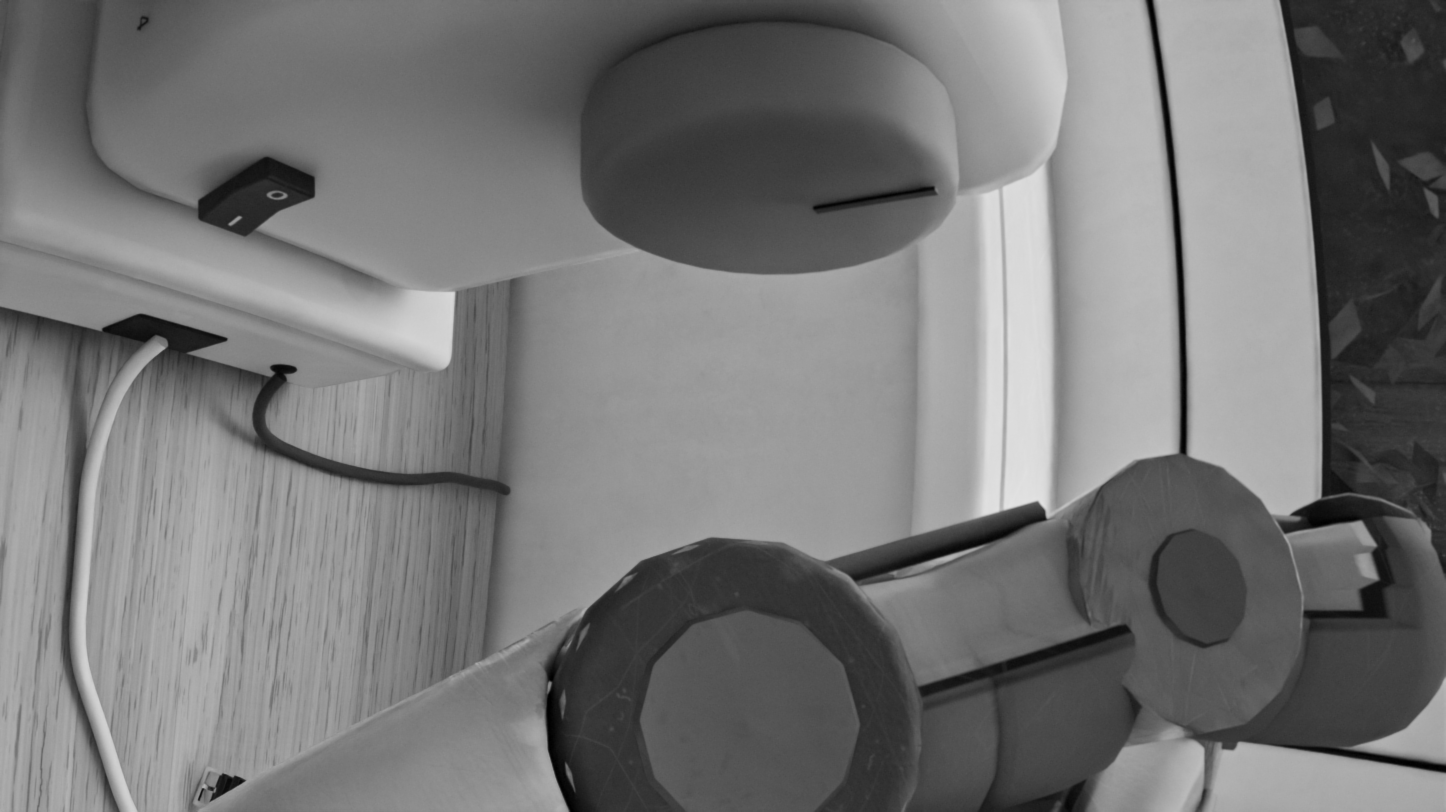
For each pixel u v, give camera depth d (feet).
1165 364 1.028
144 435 1.197
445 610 1.524
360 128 0.653
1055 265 1.131
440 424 1.467
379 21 0.531
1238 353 0.946
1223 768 0.989
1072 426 1.156
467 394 1.492
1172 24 0.930
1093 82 1.044
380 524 1.425
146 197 0.854
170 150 0.738
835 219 0.503
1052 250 1.117
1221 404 0.976
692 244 0.588
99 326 1.064
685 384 1.347
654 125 0.472
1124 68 0.999
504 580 1.642
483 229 0.798
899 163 0.426
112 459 1.178
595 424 1.483
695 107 0.449
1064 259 1.134
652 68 0.467
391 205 0.778
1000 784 0.176
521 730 0.191
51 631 1.168
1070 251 1.125
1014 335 0.977
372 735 0.211
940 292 0.938
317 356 1.099
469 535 1.533
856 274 1.114
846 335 1.135
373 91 0.599
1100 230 1.081
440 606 1.517
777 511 1.237
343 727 1.439
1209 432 0.995
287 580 1.346
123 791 1.230
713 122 0.447
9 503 1.117
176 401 1.214
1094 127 1.058
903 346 1.071
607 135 0.506
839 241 0.530
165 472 1.220
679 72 0.453
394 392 1.408
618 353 1.441
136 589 1.222
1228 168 0.911
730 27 0.429
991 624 0.174
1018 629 0.171
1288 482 0.906
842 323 1.138
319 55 0.579
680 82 0.453
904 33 0.410
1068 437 1.163
